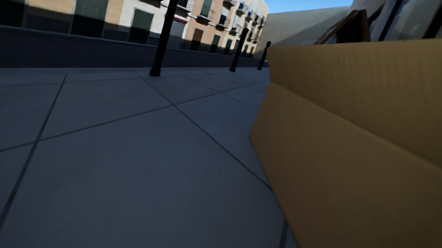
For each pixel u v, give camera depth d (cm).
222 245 16.6
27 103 38.9
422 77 9.8
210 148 32.7
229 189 23.6
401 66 10.9
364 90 13.9
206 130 39.7
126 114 41.3
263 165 29.1
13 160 22.6
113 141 30.1
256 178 26.6
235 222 19.1
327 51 17.5
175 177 24.2
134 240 15.9
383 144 12.8
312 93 21.5
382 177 12.2
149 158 27.2
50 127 31.2
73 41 317.8
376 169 12.7
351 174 14.4
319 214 16.1
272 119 30.9
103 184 21.2
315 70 20.1
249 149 34.5
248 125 46.5
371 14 325.8
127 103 48.3
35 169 21.8
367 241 11.9
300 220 18.1
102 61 146.8
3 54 111.9
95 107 42.4
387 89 12.0
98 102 45.7
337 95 17.1
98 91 54.2
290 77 27.0
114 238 15.8
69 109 39.2
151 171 24.6
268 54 35.7
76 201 18.6
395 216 10.9
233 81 116.7
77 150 26.4
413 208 10.2
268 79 161.5
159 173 24.4
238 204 21.4
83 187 20.4
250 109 60.8
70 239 15.2
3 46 142.3
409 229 10.1
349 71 15.1
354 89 14.8
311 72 21.0
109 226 16.7
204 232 17.5
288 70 27.3
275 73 33.4
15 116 32.9
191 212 19.4
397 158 11.7
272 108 32.2
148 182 22.6
